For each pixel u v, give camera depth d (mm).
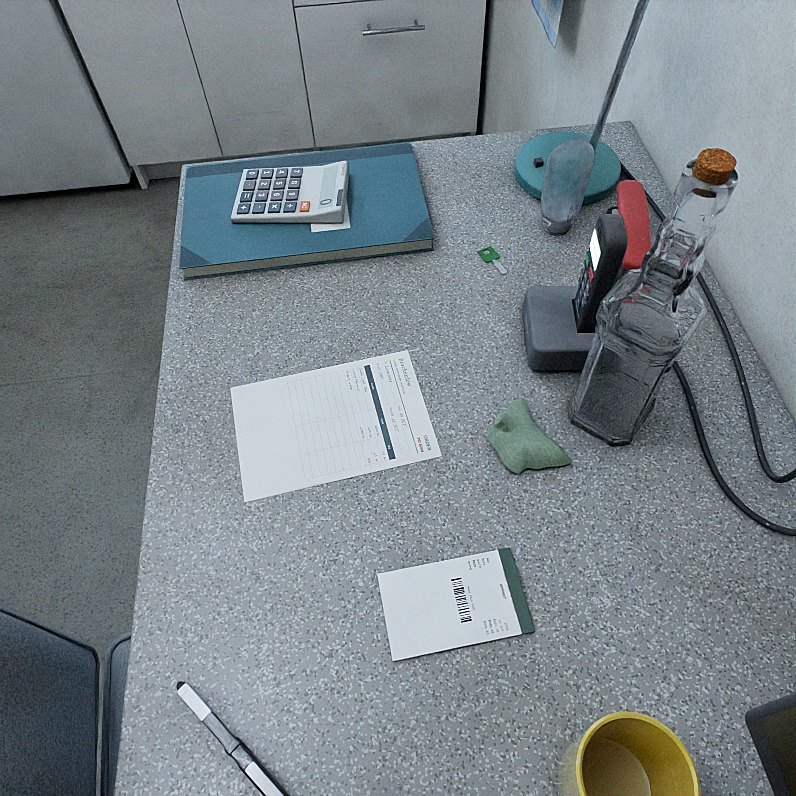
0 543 1437
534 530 638
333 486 671
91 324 1790
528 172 915
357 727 545
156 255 1936
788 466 669
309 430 709
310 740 540
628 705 549
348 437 703
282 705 556
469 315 796
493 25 1791
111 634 1320
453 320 792
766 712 418
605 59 1083
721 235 802
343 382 744
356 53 1816
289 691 562
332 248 836
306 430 709
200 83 1831
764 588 600
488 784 519
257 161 942
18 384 1682
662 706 547
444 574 613
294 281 836
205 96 1872
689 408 712
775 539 626
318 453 692
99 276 1893
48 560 1412
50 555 1418
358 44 1796
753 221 735
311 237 849
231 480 678
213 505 663
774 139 683
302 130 1989
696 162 451
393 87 1911
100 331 1775
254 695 561
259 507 660
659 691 554
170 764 533
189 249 843
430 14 1753
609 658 570
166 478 682
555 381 737
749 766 521
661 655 570
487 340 773
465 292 817
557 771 523
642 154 962
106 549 1422
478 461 683
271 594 610
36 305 1836
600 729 487
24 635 686
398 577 612
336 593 609
